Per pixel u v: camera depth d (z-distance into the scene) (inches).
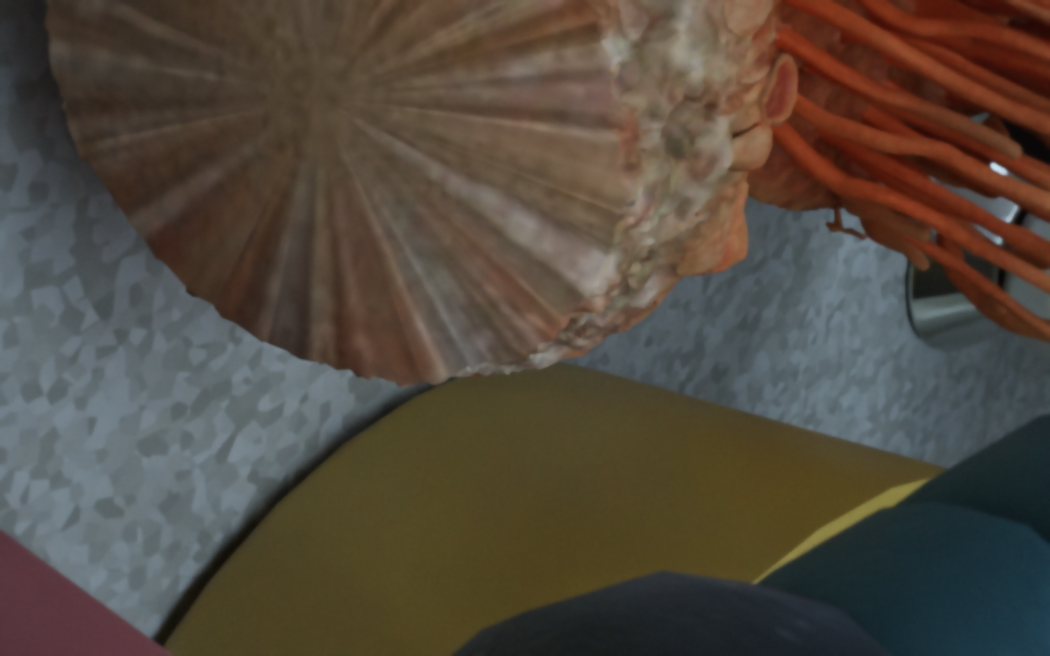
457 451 12.68
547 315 9.68
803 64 13.50
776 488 11.96
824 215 15.86
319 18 9.41
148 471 12.16
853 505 11.75
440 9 9.16
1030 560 2.77
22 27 10.51
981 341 17.60
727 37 9.34
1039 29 14.62
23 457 11.49
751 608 2.67
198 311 11.99
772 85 9.92
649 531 11.76
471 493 12.33
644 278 9.88
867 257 16.46
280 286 10.20
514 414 12.93
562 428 12.73
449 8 9.14
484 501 12.26
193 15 9.67
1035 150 16.88
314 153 9.77
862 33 12.88
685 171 9.52
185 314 11.93
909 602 2.73
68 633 8.74
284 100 9.69
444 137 9.45
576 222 9.40
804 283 16.00
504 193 9.51
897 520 2.91
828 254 16.08
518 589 11.69
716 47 9.31
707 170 9.57
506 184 9.44
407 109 9.46
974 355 18.16
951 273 13.98
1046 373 19.19
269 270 10.18
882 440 17.61
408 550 12.15
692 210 9.68
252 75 9.70
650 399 13.21
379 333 10.10
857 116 14.22
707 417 12.94
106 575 12.22
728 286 15.35
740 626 2.62
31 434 11.48
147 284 11.66
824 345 16.49
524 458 12.51
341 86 9.54
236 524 12.80
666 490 12.04
